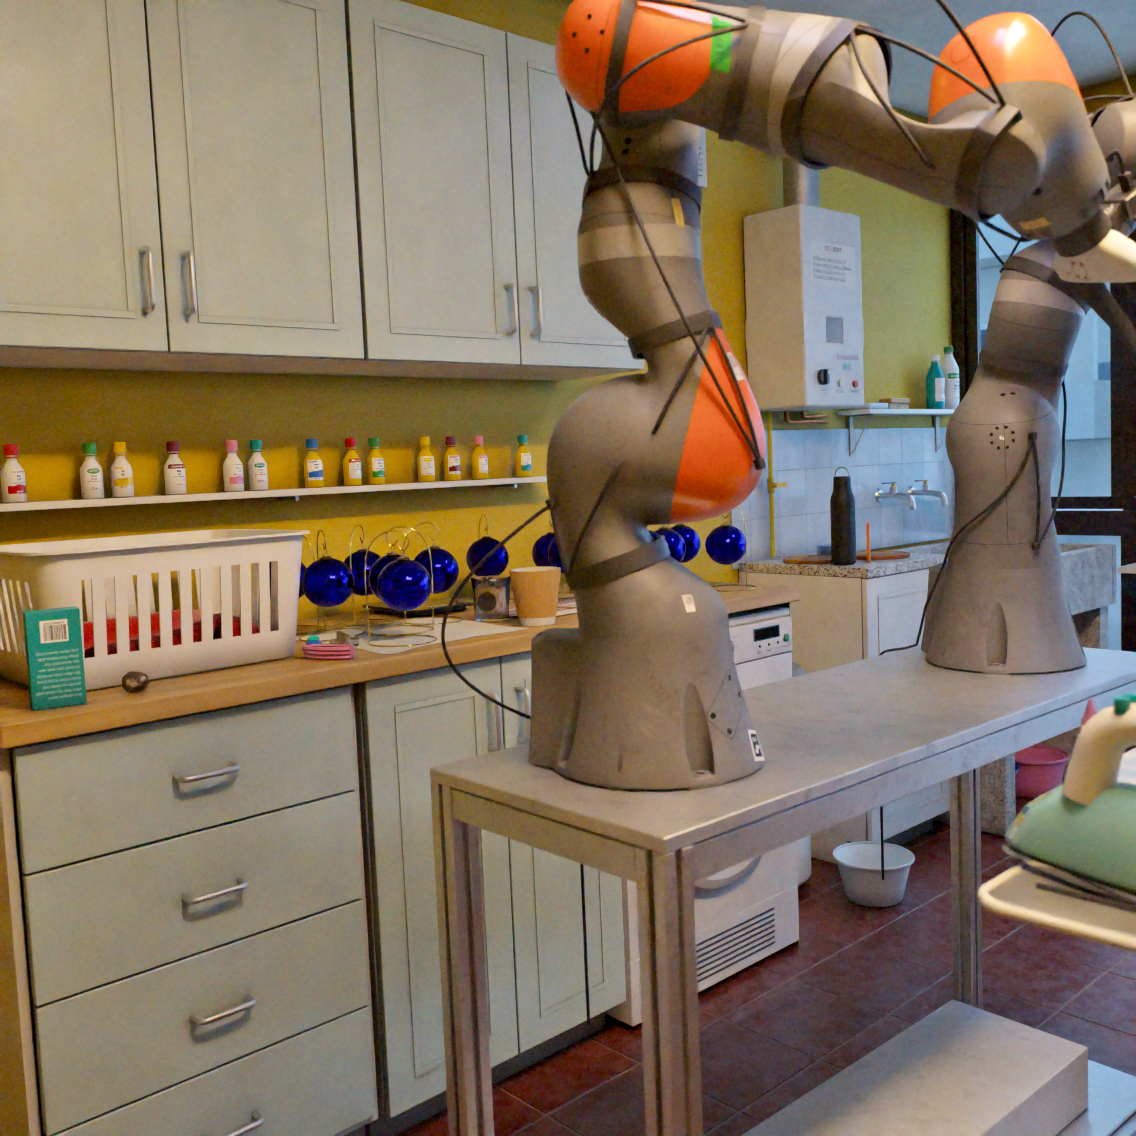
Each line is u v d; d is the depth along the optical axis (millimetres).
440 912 1338
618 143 1258
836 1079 1754
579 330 2628
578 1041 2399
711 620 1239
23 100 1800
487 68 2421
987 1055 1804
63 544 2006
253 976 1809
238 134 2046
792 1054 2310
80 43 1856
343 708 1907
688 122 1175
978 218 1068
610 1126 2086
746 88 1115
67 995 1613
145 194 1936
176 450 2253
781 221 3405
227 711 1766
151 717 1663
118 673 1769
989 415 1723
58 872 1600
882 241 4051
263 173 2082
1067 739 4085
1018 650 1728
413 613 2463
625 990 2393
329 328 2181
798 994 2566
